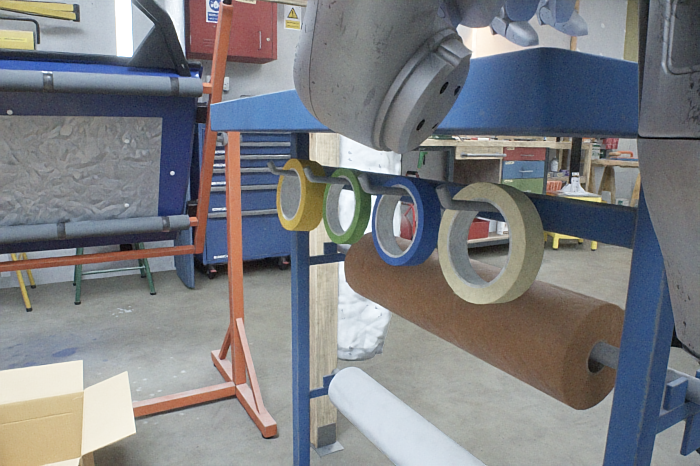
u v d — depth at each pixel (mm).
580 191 4291
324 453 1473
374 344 1482
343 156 1392
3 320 2446
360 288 847
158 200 1690
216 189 3048
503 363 578
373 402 903
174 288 3039
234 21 3118
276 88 3597
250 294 2956
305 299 971
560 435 1577
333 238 703
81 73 1305
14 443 1284
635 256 378
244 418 1656
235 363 1750
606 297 2990
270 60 3339
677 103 141
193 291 2990
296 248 944
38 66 1312
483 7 230
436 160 4417
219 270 3462
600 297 2989
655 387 383
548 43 4861
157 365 2021
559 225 439
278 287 3102
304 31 208
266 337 2333
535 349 527
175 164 1632
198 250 1848
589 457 1463
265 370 2004
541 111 270
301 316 973
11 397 1276
